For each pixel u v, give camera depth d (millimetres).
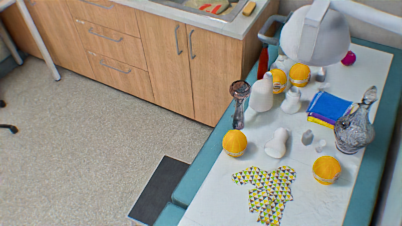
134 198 2060
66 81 2703
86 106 2532
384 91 1586
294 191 1292
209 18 1650
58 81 2706
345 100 1551
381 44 1794
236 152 1335
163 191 1827
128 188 2102
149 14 1795
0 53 2693
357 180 1311
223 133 1471
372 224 1338
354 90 1596
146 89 2309
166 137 2330
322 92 1584
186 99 2168
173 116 2442
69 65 2588
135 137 2340
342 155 1381
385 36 1813
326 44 586
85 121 2443
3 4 2080
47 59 2535
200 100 2105
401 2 1660
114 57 2226
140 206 1780
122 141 2323
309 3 1888
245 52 1714
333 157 1262
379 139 1423
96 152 2275
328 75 1662
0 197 2097
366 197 1267
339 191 1285
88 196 2079
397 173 1193
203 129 2361
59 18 2217
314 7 556
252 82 1652
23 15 2257
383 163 1358
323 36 582
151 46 1969
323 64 608
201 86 2005
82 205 2044
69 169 2202
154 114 2460
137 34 1954
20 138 2371
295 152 1398
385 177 1433
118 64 2261
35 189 2122
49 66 2590
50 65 2579
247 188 1306
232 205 1266
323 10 550
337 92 1592
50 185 2135
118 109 2502
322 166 1238
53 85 2680
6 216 2018
